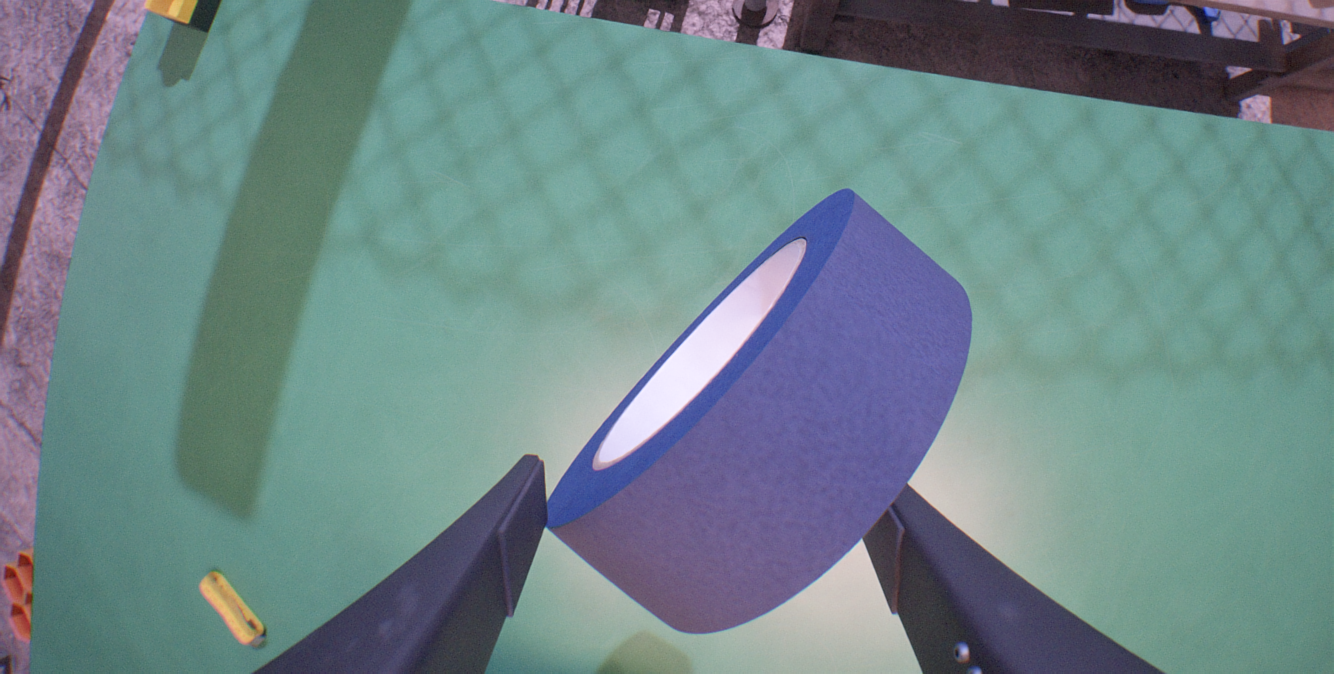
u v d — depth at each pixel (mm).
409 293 489
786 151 520
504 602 80
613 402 450
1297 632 289
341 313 482
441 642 56
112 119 564
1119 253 464
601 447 142
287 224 515
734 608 87
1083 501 386
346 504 414
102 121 1504
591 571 394
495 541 82
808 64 547
